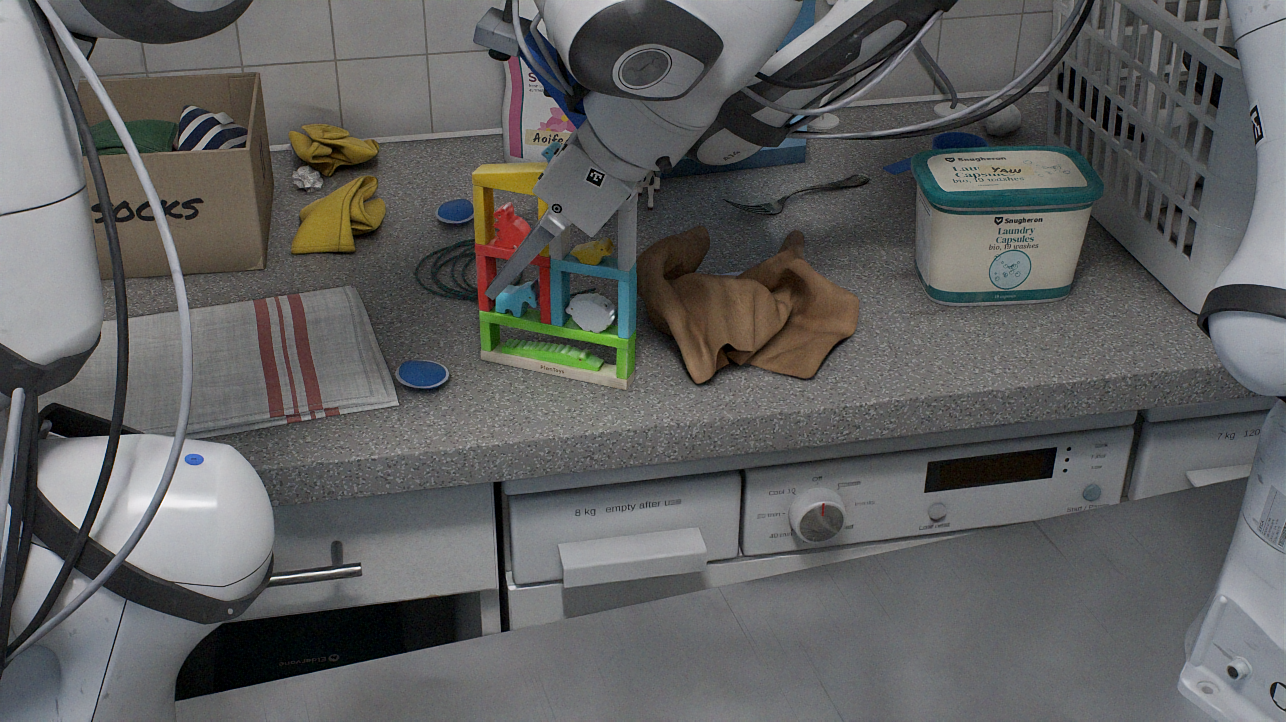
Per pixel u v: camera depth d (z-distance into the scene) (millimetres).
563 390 1406
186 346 746
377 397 1383
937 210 1480
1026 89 1276
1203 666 1258
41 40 775
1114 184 1743
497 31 1187
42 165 772
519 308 1404
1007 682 1259
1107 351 1464
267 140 1698
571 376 1419
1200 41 1402
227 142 1606
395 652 2031
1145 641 1300
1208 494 1465
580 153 1211
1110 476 1541
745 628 1310
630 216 1321
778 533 1498
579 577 1435
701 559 1451
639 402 1391
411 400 1392
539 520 1435
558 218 1249
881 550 1539
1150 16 1472
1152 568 1377
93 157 759
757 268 1500
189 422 1348
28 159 765
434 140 1840
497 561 1457
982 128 1875
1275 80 1082
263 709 1231
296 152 1723
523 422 1364
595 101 1188
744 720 1223
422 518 1414
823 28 1269
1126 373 1433
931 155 1540
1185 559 1387
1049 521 1430
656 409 1382
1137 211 1585
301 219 1645
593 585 1493
